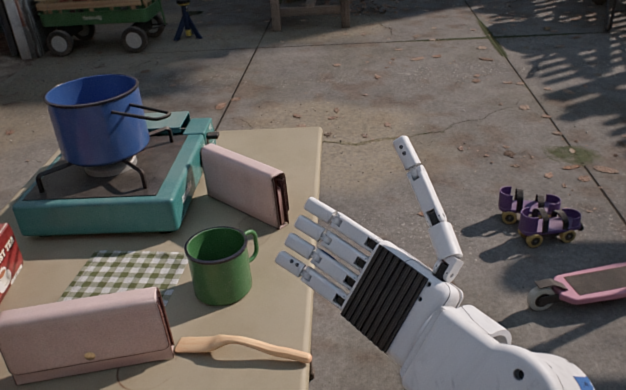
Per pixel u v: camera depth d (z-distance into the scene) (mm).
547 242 2100
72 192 973
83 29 4956
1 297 857
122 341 705
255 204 985
